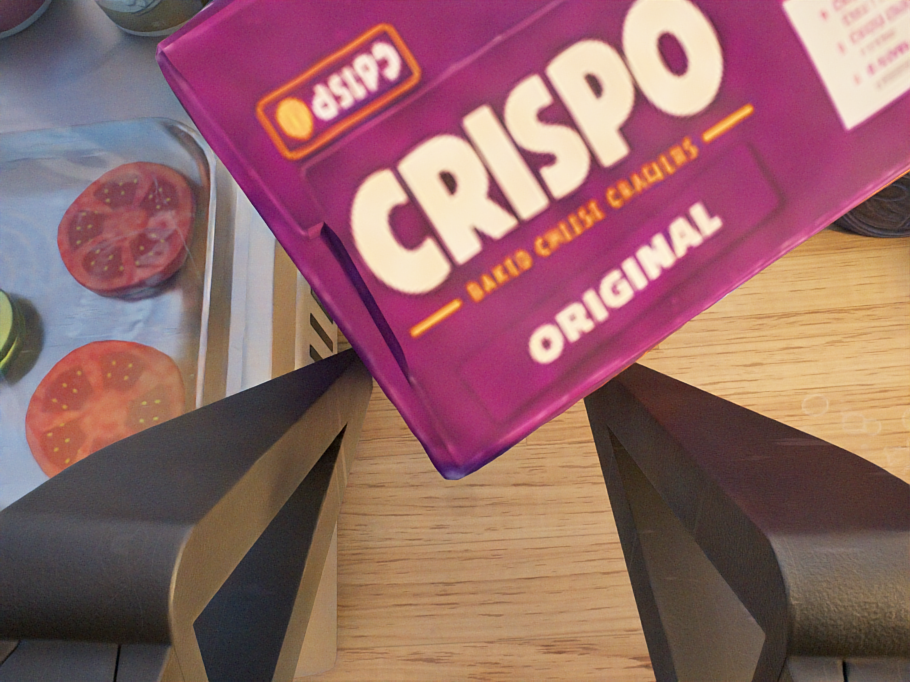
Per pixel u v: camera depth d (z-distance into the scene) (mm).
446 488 368
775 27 93
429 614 349
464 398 94
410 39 89
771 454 90
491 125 91
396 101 90
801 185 97
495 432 96
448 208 91
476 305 93
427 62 90
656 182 94
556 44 90
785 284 385
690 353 378
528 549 355
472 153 91
